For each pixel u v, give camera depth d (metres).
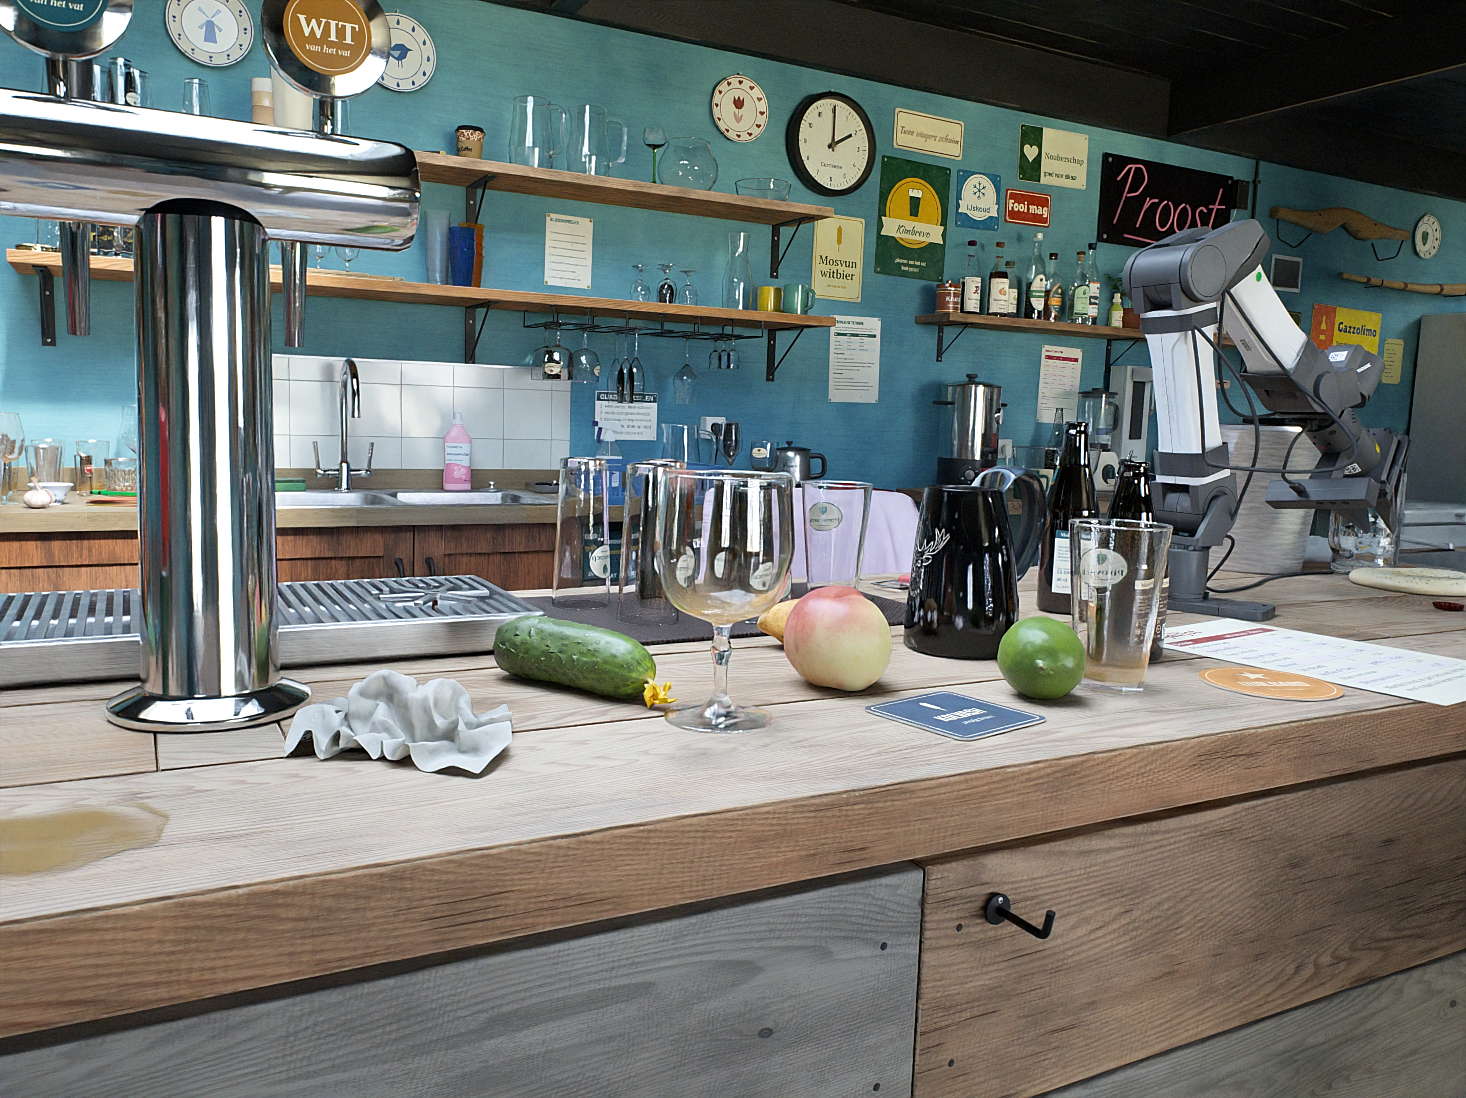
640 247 3.509
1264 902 0.900
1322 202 5.005
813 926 0.688
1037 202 4.230
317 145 0.707
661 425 3.615
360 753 0.658
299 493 2.989
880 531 2.580
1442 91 4.422
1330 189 5.020
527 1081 0.609
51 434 2.826
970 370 4.181
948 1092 0.759
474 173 3.041
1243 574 1.596
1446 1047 1.056
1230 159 4.698
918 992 0.739
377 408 3.183
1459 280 5.558
